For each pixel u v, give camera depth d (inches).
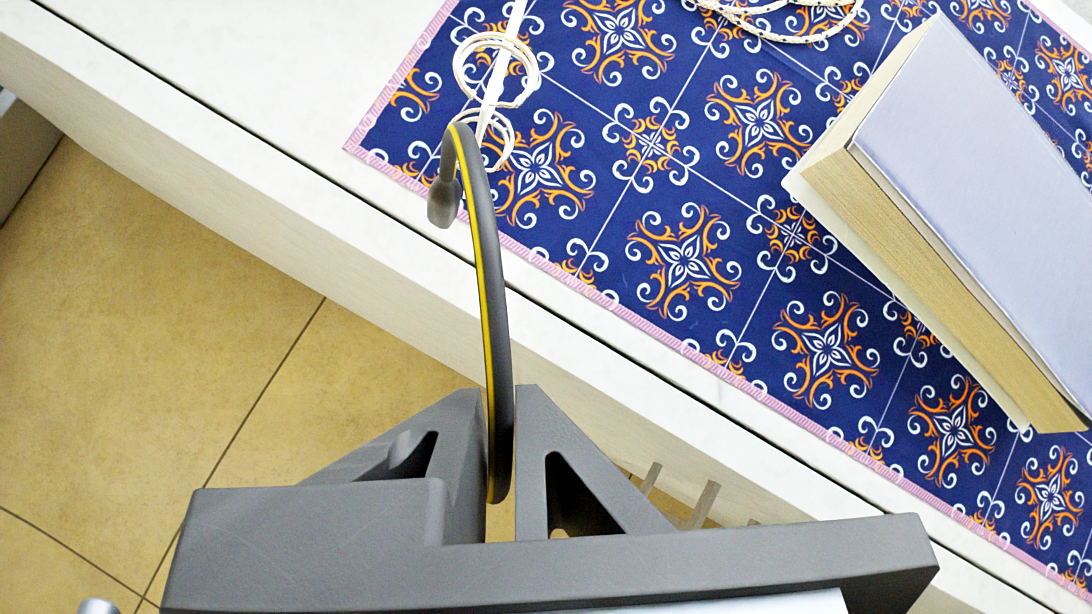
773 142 12.53
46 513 29.33
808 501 11.88
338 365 33.04
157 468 30.79
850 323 12.36
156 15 10.64
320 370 32.85
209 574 2.91
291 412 32.35
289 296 33.01
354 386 33.07
